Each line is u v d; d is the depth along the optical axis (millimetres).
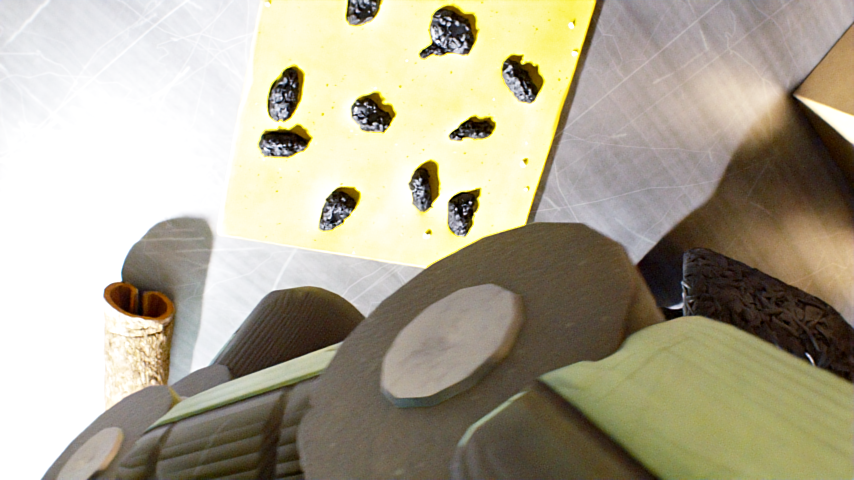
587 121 238
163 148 208
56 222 208
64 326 222
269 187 212
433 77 211
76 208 208
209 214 219
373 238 227
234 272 229
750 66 245
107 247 215
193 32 197
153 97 201
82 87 195
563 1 211
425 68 209
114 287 215
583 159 243
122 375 213
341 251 226
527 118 224
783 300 221
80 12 186
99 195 208
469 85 215
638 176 252
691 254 239
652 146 248
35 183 202
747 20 237
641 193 255
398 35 204
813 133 264
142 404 65
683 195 260
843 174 276
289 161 211
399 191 223
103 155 204
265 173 210
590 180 247
